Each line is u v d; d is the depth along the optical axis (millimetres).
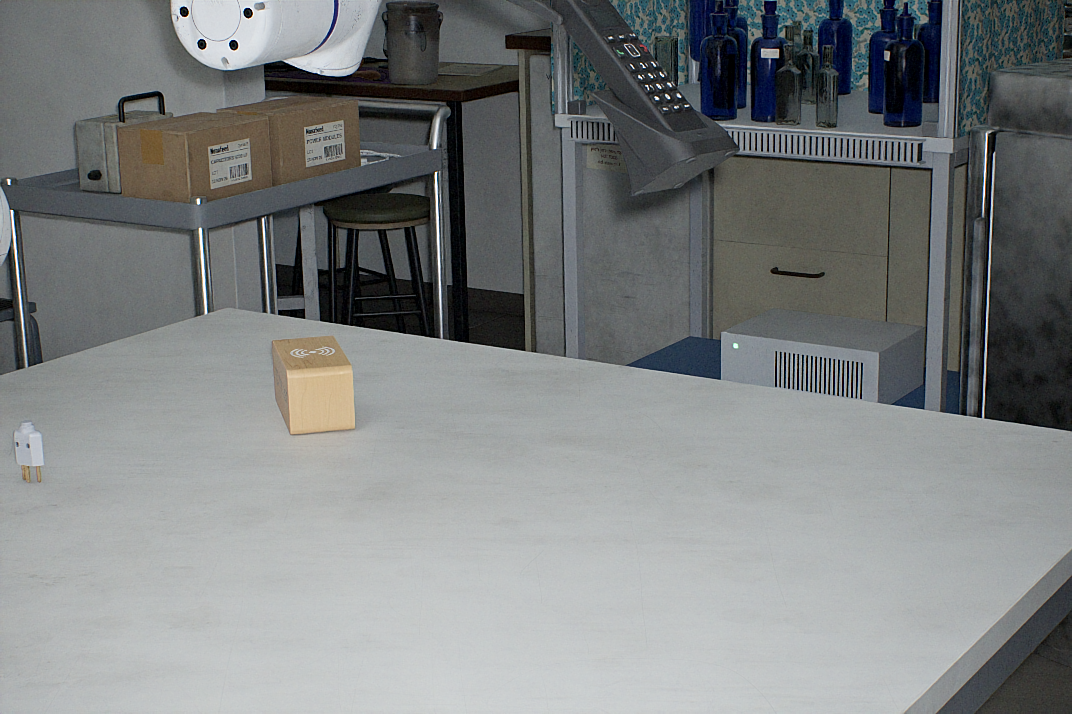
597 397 2116
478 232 5587
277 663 1424
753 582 1564
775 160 4343
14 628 1501
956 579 1562
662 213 4548
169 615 1521
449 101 4862
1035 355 2993
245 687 1384
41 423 2060
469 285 5651
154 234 3667
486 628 1482
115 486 1843
